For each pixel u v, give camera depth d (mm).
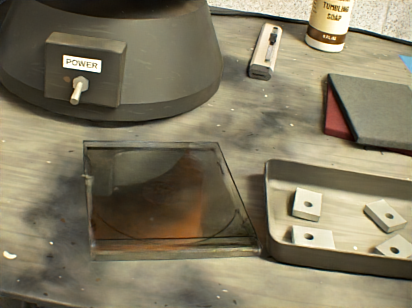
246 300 373
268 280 391
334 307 374
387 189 483
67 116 553
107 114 528
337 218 458
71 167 481
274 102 632
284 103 633
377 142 553
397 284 398
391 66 778
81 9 519
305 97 653
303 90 669
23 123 532
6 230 404
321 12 763
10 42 556
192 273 390
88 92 510
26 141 507
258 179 498
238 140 552
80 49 490
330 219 456
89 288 366
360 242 434
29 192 445
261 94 645
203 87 570
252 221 447
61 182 461
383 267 394
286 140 563
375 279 401
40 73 529
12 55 550
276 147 549
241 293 378
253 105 619
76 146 510
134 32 518
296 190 486
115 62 493
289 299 377
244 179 496
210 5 914
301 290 386
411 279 404
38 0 534
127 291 368
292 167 485
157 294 369
